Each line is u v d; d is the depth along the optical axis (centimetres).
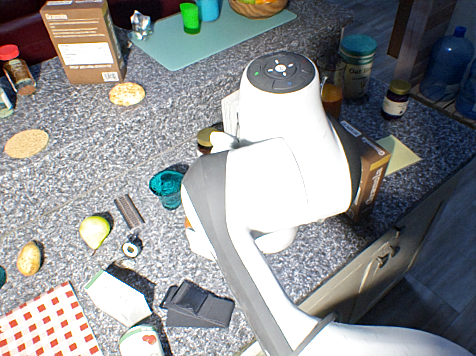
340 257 96.2
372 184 93.3
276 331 30.6
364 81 135.0
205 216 36.8
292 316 31.0
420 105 135.6
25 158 95.2
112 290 82.5
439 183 111.9
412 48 262.2
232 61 121.9
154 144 119.9
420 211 127.1
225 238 35.6
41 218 107.6
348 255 96.6
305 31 133.3
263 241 72.4
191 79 115.9
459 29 245.4
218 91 124.5
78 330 85.5
